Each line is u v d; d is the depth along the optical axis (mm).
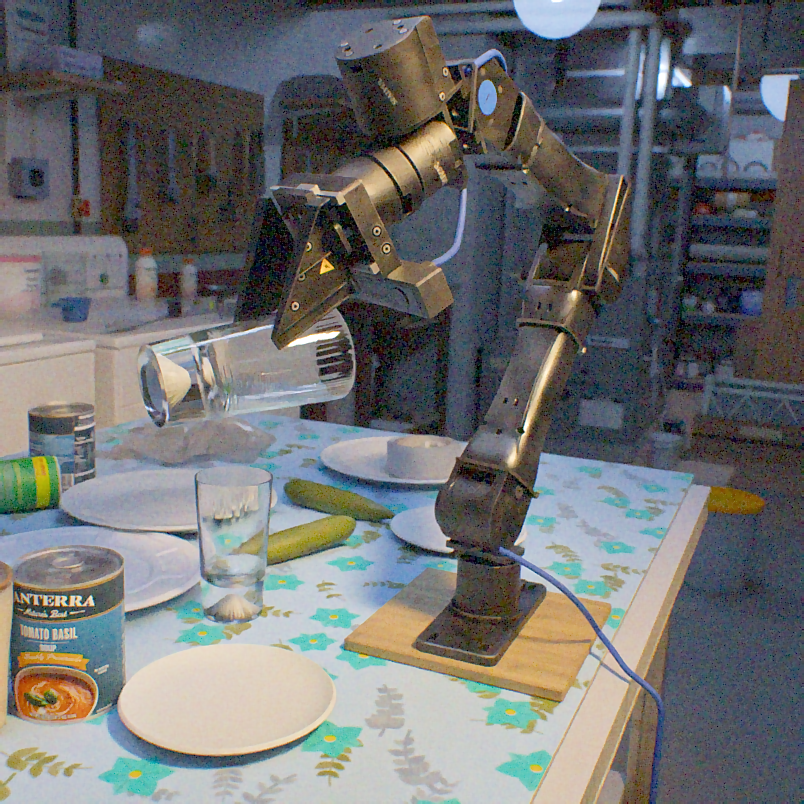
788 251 4915
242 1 3513
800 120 4794
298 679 784
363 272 686
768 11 4302
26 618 703
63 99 2618
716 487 3256
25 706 719
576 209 879
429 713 756
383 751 700
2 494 1167
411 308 692
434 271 675
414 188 685
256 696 757
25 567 736
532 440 871
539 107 4659
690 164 4935
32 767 662
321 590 993
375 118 666
